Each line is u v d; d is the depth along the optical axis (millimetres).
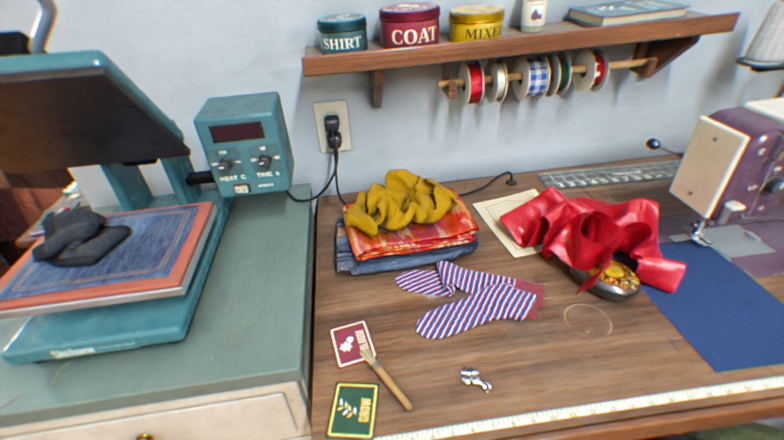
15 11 703
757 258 708
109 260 588
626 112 962
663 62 837
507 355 580
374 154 941
